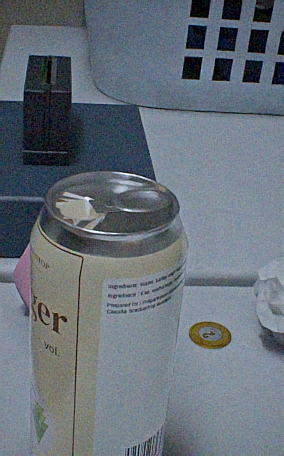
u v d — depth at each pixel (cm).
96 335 30.5
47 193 31.4
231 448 41.3
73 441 33.4
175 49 81.8
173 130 81.2
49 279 30.3
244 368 47.5
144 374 32.1
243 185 70.7
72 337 30.8
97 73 88.5
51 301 30.7
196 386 45.7
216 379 46.4
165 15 79.3
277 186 71.1
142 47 81.9
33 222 55.2
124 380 31.7
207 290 54.9
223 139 80.1
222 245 60.7
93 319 30.1
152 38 81.0
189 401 44.5
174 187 69.2
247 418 43.5
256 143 79.9
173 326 32.4
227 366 47.6
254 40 89.3
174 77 83.8
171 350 33.2
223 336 50.0
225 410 44.0
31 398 34.9
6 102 70.6
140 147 63.7
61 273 29.7
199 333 50.1
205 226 63.3
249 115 87.2
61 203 31.4
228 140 80.0
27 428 41.4
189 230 62.5
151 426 34.2
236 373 47.0
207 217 64.7
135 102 86.5
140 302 30.1
